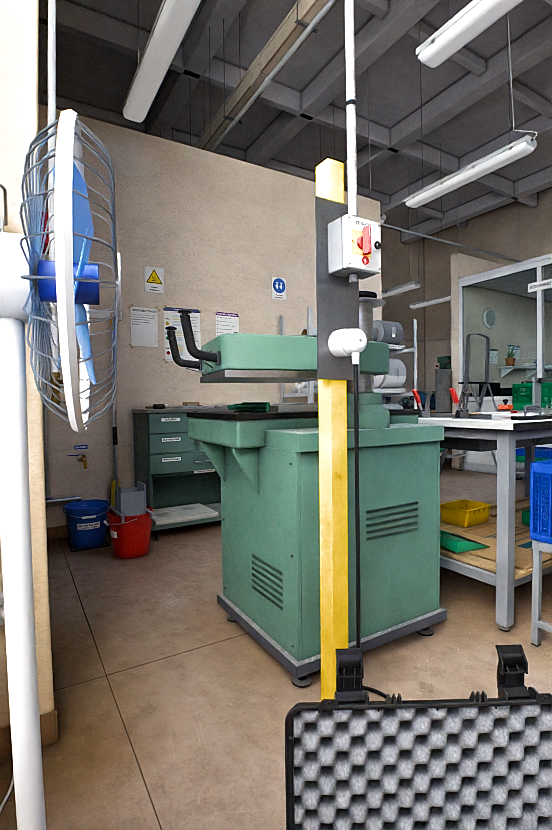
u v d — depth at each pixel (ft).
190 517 10.350
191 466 10.206
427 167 23.678
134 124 19.151
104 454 10.641
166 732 4.103
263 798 3.387
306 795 2.389
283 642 4.927
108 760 3.767
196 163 11.690
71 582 7.647
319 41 15.134
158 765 3.715
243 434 5.033
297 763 2.352
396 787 2.366
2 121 3.701
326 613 4.224
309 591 4.731
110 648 5.555
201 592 7.212
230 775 3.609
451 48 7.942
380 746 2.357
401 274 32.895
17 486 1.467
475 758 2.392
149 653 5.440
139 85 9.057
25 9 3.761
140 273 11.003
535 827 2.357
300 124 18.553
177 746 3.930
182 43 15.127
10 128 3.732
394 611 5.385
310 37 14.957
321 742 2.411
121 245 10.757
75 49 15.245
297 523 4.638
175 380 11.507
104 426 10.631
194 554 9.039
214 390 12.065
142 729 4.142
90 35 13.700
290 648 4.803
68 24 13.310
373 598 5.204
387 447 5.276
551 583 7.303
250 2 13.550
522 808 2.407
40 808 1.517
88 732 4.100
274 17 14.123
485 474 18.100
